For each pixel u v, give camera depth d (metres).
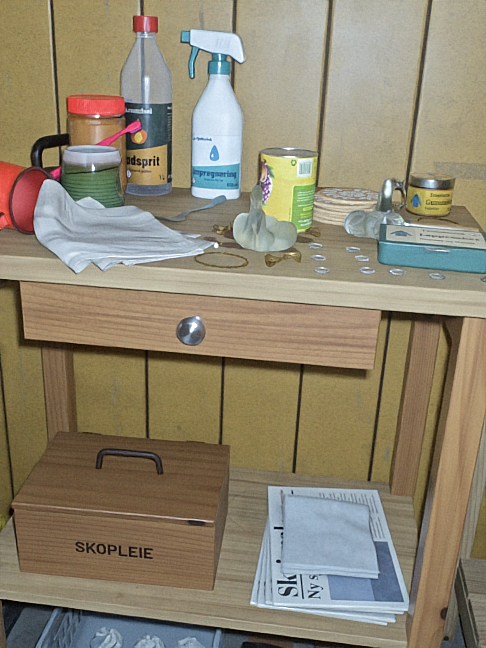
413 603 0.956
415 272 0.803
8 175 0.845
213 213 1.031
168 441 1.192
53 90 1.173
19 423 1.428
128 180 1.117
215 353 0.843
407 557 1.143
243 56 1.048
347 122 1.133
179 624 1.409
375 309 0.797
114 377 1.360
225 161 1.093
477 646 1.153
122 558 1.048
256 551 1.142
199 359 1.323
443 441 0.848
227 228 0.919
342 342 0.817
